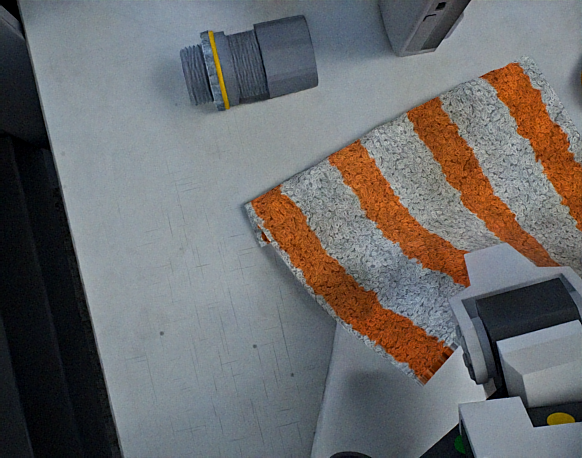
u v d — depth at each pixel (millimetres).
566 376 297
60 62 456
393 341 402
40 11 457
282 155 455
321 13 457
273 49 422
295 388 451
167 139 455
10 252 697
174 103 456
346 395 434
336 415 434
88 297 453
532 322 304
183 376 451
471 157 447
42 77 456
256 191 454
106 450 765
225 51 423
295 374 451
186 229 454
